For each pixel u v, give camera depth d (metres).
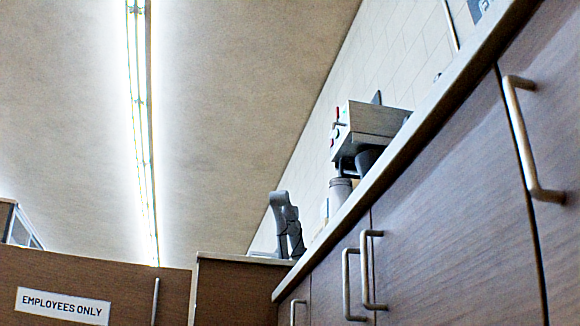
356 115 1.734
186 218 7.117
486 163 0.534
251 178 5.934
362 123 1.723
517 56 0.483
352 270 0.954
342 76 3.745
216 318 1.637
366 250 0.802
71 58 3.991
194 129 5.000
